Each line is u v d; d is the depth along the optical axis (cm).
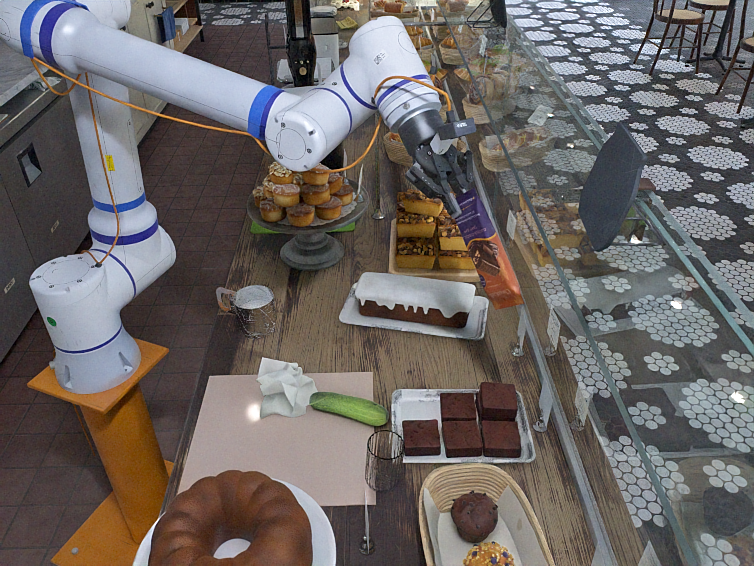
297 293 164.4
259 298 153.3
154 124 471.0
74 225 312.5
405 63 102.4
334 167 210.1
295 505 90.5
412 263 167.9
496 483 109.4
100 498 208.9
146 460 174.4
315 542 94.6
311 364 142.5
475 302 159.7
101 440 165.6
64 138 304.3
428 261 167.2
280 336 150.5
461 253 166.2
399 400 132.5
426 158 103.0
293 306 159.9
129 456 169.9
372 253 179.4
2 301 249.8
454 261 166.7
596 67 573.4
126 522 190.9
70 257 148.4
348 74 107.0
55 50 109.0
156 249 158.6
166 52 106.8
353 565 103.5
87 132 135.9
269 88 103.8
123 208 147.6
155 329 279.6
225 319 156.0
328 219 161.9
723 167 403.4
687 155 418.8
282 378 132.2
